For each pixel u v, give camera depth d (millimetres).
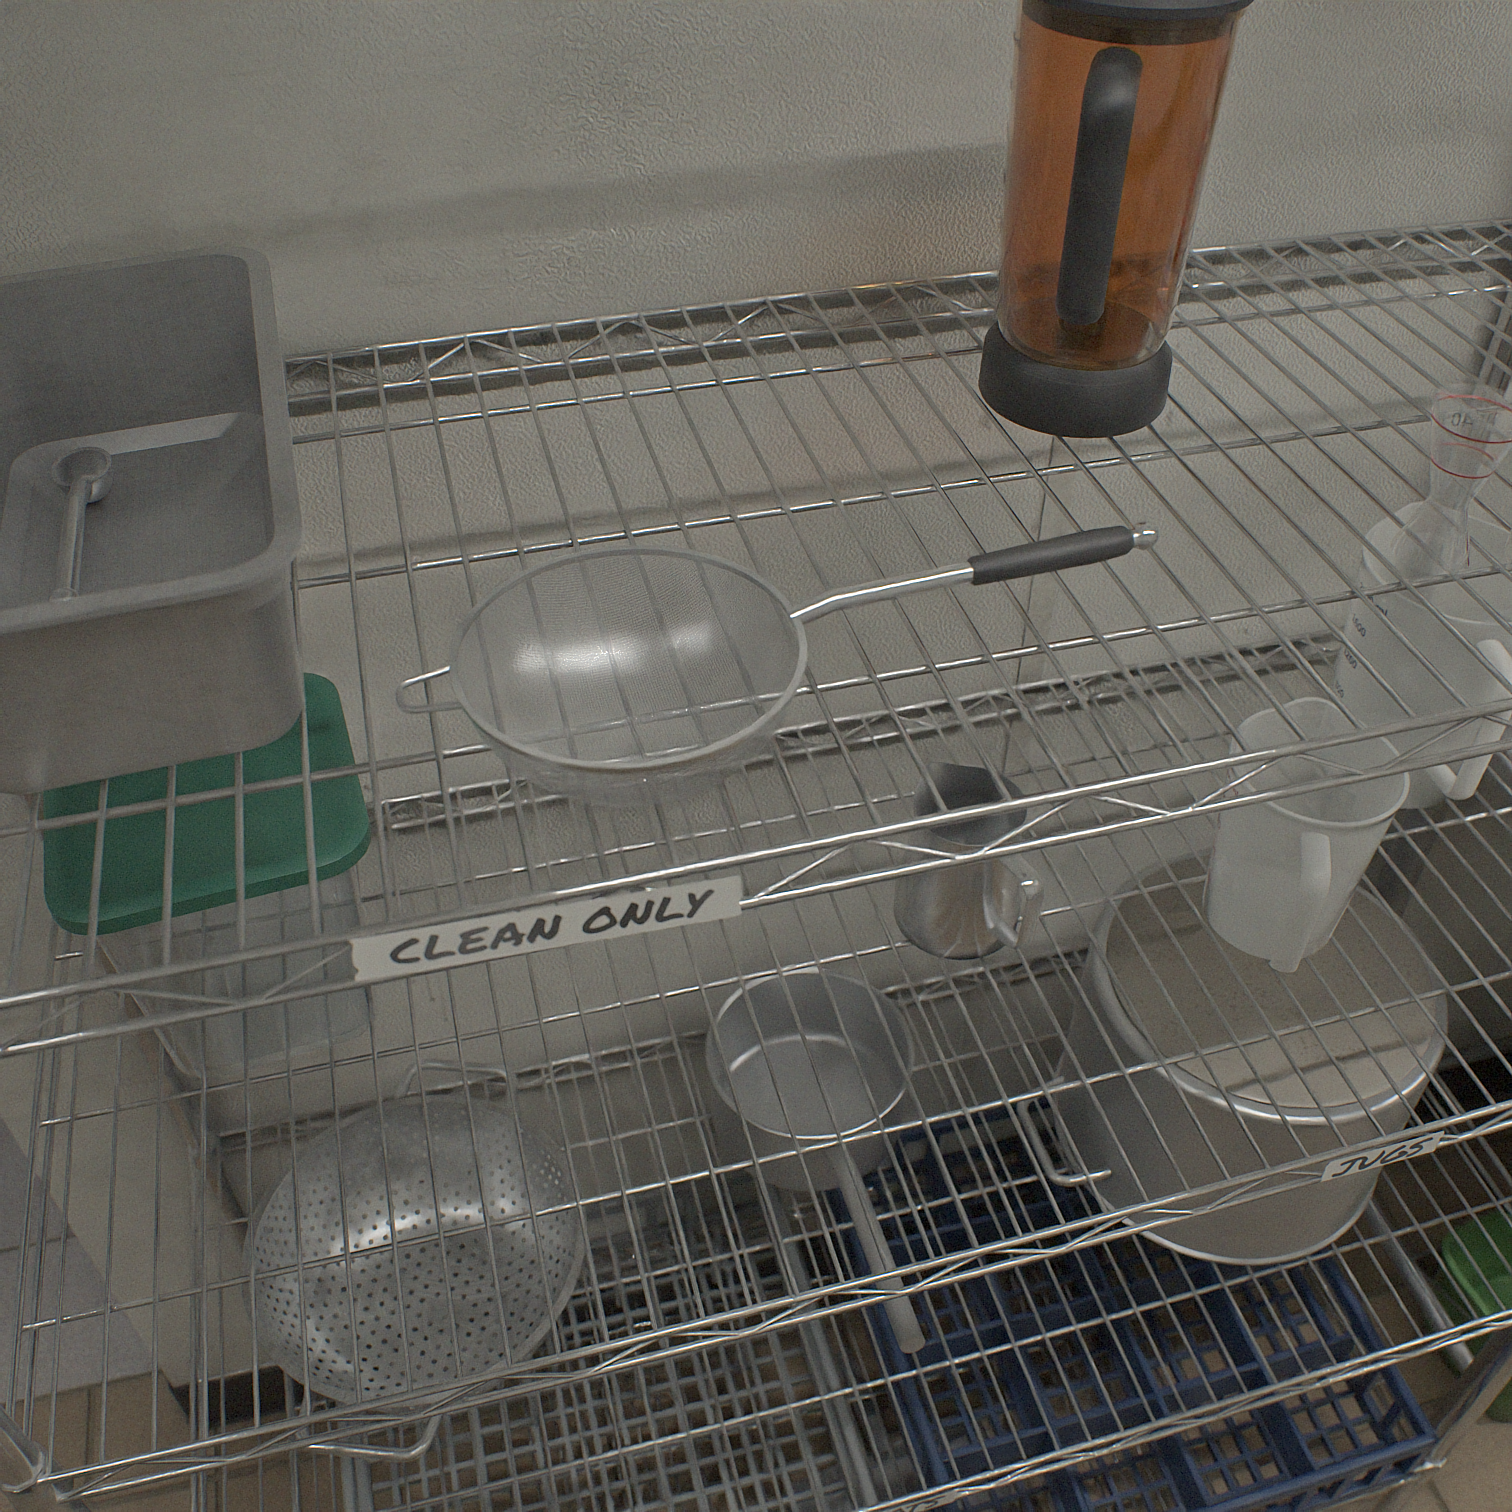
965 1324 1826
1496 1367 1353
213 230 839
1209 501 1185
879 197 937
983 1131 1751
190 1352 1200
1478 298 1120
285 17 775
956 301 990
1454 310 1121
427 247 880
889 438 1062
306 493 966
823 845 586
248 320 782
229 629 569
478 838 1214
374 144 832
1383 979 1217
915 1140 1698
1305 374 1124
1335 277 1071
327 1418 789
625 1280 1256
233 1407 1706
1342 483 1211
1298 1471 1442
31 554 730
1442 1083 1400
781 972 1020
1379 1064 961
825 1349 1493
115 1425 1718
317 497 970
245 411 817
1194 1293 1243
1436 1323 1605
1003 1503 1462
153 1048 1230
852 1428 1433
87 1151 1343
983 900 989
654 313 935
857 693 1221
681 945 1373
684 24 834
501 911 561
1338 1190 1203
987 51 891
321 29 784
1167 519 1185
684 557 639
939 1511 1415
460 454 978
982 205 959
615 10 819
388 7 786
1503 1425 1718
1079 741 1335
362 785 1143
